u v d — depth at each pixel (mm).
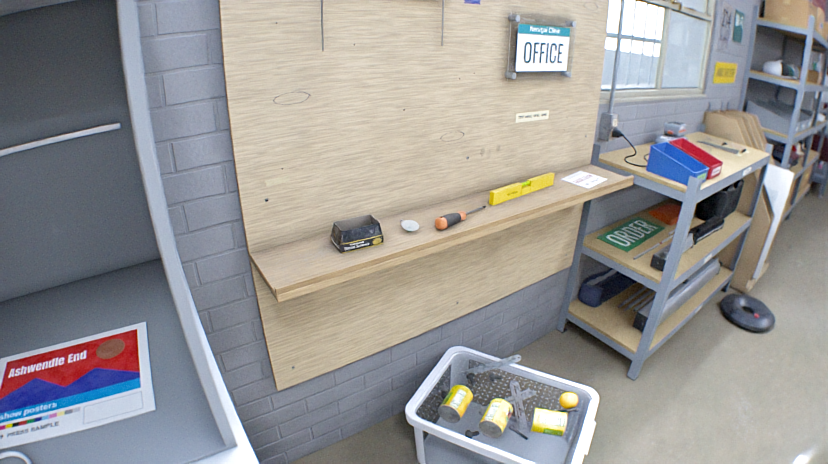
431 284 1397
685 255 1739
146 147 321
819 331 1919
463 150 1261
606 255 1758
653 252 1764
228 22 786
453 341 1645
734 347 1887
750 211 2134
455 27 1086
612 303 2041
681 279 1618
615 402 1646
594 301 2003
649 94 1862
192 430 496
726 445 1378
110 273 815
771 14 2325
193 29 784
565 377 1793
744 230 2187
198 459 461
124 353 606
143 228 834
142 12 714
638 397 1660
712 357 1839
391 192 1174
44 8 574
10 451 402
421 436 1327
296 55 892
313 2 865
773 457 1279
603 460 1398
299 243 1052
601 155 1711
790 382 1619
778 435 1368
